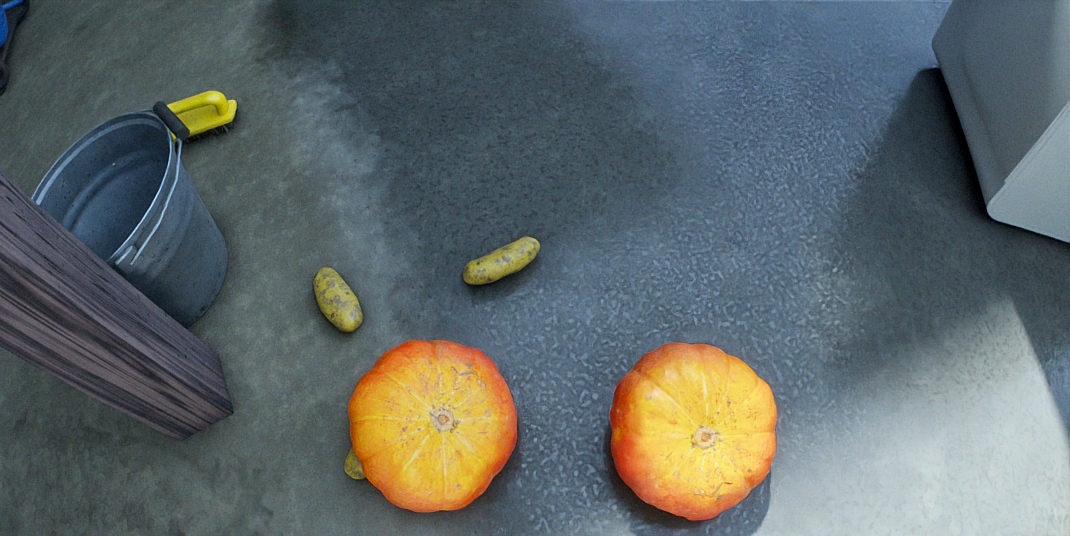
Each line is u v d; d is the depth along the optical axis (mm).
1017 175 689
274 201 870
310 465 768
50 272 433
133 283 658
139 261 620
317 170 879
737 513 731
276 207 867
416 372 661
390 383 655
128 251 597
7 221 373
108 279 546
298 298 825
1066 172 642
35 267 409
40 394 818
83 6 1114
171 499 764
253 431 782
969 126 792
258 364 805
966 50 746
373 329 808
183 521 756
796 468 741
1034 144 620
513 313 804
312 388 792
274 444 777
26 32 1131
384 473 655
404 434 651
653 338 788
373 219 851
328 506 755
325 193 867
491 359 790
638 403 646
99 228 763
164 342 645
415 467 652
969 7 706
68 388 816
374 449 653
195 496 764
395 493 665
